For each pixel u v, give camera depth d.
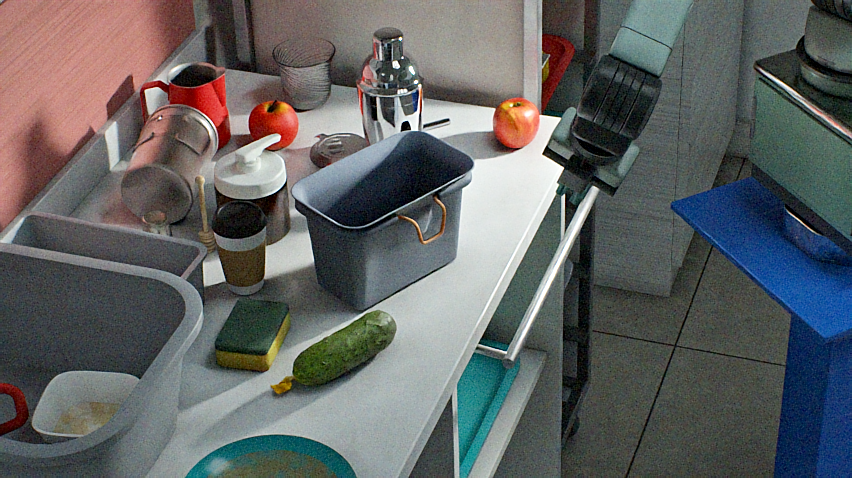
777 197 2.539
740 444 3.215
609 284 3.629
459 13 2.453
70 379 1.928
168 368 1.781
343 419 1.930
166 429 1.884
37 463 1.674
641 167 3.444
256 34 2.592
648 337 3.490
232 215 2.085
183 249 2.088
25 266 1.957
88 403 1.937
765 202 2.530
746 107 3.972
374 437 1.904
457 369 2.010
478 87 2.510
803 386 2.603
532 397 2.723
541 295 2.200
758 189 2.559
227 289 2.140
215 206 2.295
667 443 3.225
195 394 1.975
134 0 2.386
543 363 2.651
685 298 3.593
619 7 3.265
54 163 2.250
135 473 1.823
